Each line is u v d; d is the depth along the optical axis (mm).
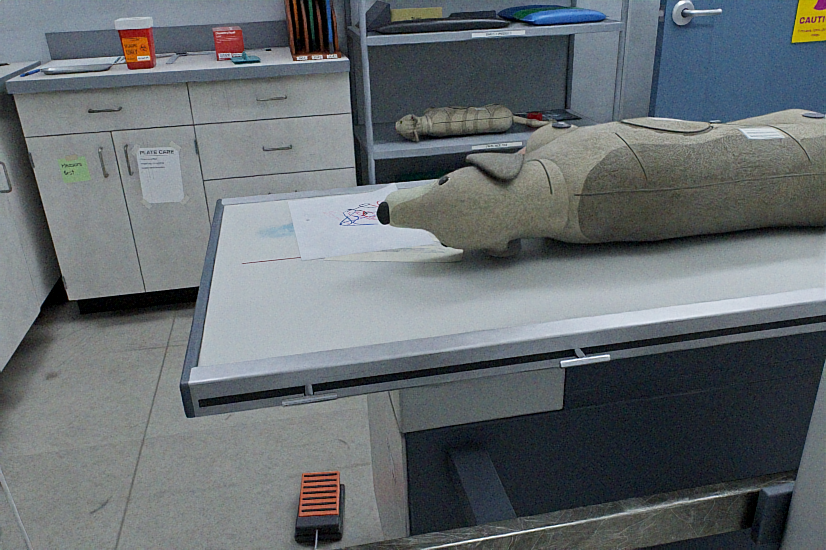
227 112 2414
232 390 766
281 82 2408
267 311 909
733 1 2484
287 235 1159
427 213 964
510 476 986
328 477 1698
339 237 1138
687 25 2481
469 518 850
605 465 1012
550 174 970
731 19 2510
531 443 969
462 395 914
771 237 1075
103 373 2298
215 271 1034
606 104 3220
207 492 1761
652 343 849
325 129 2502
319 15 2469
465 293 936
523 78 3097
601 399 961
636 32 3110
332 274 1009
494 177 937
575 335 823
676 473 1046
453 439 940
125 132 2377
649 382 965
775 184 1010
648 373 958
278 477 1803
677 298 900
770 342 977
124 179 2440
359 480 1781
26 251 2441
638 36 3119
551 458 987
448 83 3043
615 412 975
